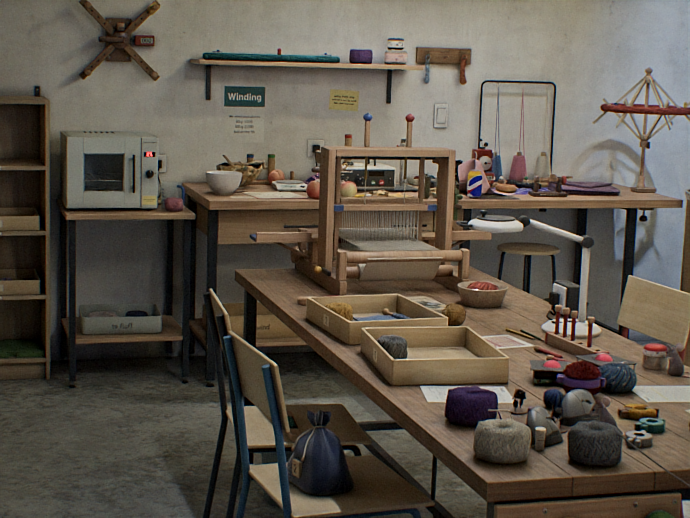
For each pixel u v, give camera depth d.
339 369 3.593
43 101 5.954
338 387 6.192
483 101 6.913
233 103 6.554
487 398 2.975
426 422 3.009
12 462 4.975
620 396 3.288
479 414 2.969
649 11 7.089
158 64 6.424
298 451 3.428
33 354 6.152
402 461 5.138
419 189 4.742
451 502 4.700
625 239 6.616
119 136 6.011
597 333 3.947
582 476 2.671
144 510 4.523
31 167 5.986
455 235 4.825
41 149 6.251
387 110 6.778
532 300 4.478
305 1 6.572
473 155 6.602
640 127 7.185
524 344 3.814
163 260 6.586
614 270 7.282
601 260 7.250
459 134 6.906
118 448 5.183
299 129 6.668
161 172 6.506
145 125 6.455
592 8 6.996
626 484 2.701
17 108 6.268
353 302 4.114
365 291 4.539
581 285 3.978
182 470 4.948
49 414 5.608
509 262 7.102
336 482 3.369
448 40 6.807
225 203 5.889
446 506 4.658
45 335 6.173
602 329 4.057
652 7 7.090
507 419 2.797
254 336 4.874
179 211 6.098
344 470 3.384
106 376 6.252
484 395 2.986
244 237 6.049
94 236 6.474
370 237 4.674
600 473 2.691
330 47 6.644
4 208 6.290
